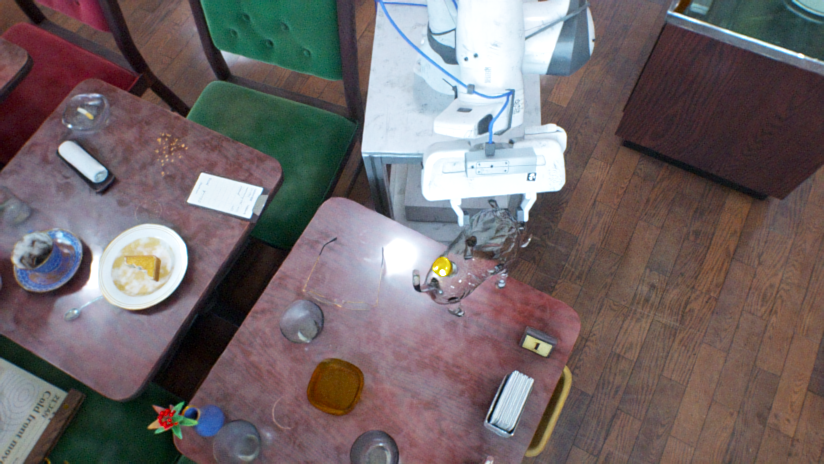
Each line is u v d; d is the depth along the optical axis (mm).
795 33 1411
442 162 803
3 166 2046
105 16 1649
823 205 1900
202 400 1124
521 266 1873
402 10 1433
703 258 1851
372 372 1128
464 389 1106
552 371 1110
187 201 1292
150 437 1317
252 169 1320
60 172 1344
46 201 1316
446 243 1766
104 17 1665
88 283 1232
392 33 1407
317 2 1402
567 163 2010
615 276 1844
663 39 1534
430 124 1300
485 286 1183
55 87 1737
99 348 1176
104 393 1140
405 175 1853
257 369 1142
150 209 1294
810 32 1410
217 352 1816
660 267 1847
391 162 1322
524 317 1154
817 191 1920
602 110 2086
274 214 1536
